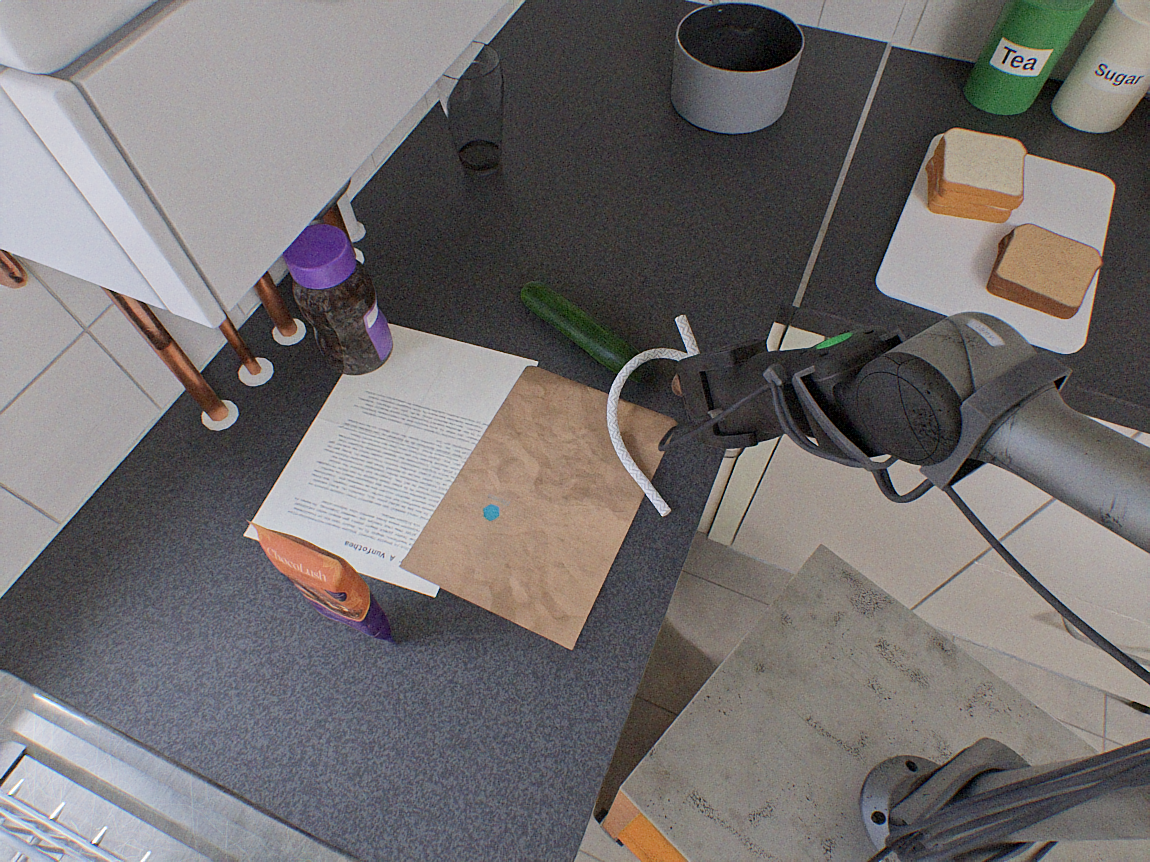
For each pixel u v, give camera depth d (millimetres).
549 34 1179
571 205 961
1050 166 976
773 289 877
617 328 847
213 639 656
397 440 767
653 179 987
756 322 849
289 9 392
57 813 586
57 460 690
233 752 606
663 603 670
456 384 806
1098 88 982
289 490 736
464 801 584
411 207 962
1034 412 340
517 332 845
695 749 700
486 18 584
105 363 702
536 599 671
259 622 664
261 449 763
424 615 666
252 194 411
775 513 1320
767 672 738
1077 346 813
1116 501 310
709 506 1428
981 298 852
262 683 635
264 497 733
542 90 1098
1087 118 1014
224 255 407
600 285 884
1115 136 1023
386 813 580
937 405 353
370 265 906
